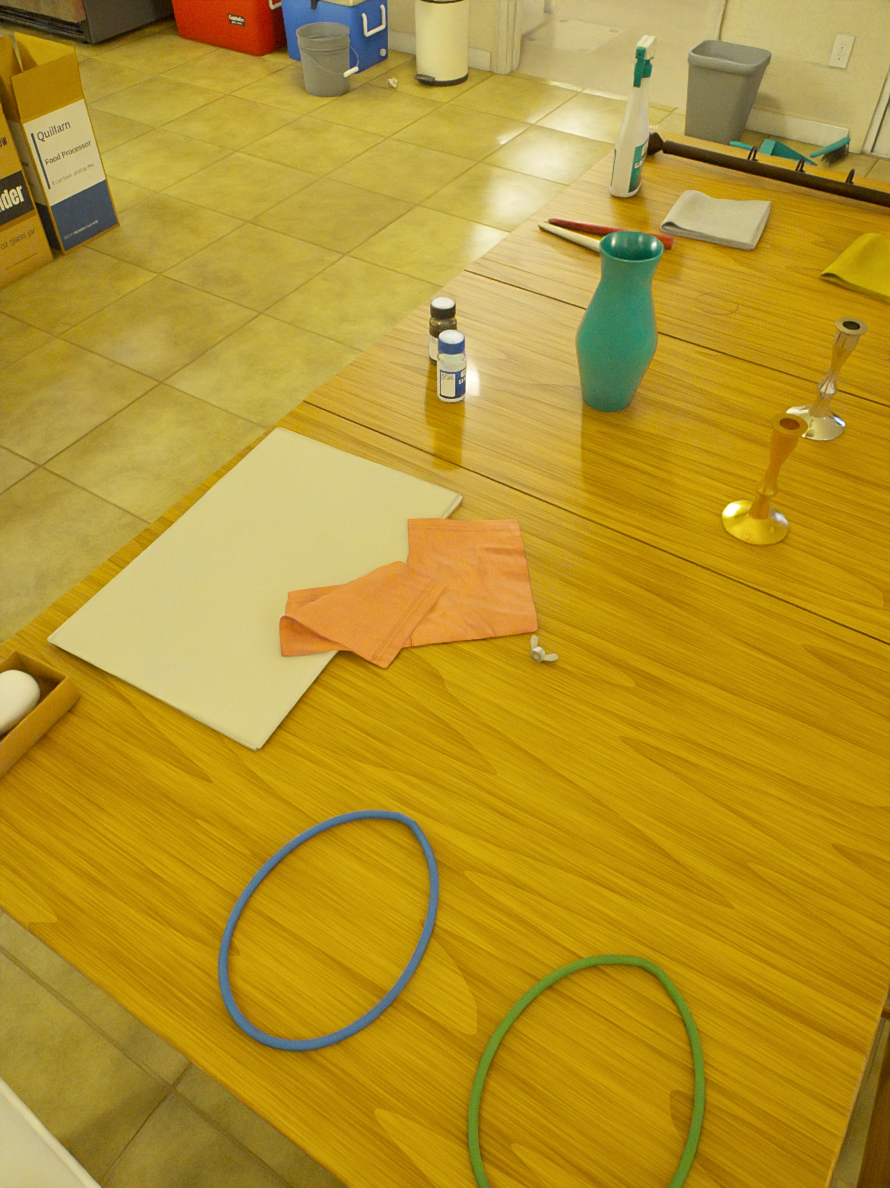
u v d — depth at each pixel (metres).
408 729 0.963
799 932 0.817
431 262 3.132
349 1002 0.778
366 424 1.314
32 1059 1.442
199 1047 0.754
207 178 3.580
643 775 0.925
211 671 1.006
